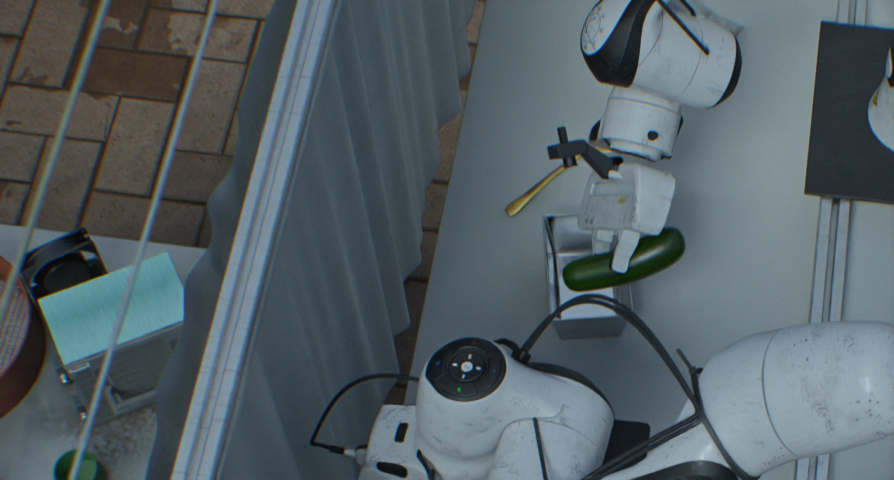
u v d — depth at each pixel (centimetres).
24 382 213.8
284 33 155.1
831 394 142.2
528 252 237.9
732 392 146.9
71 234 214.8
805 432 144.8
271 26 151.7
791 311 235.0
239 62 345.4
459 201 241.2
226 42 347.1
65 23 348.0
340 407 201.9
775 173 244.7
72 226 327.3
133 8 350.1
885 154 240.9
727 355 149.2
